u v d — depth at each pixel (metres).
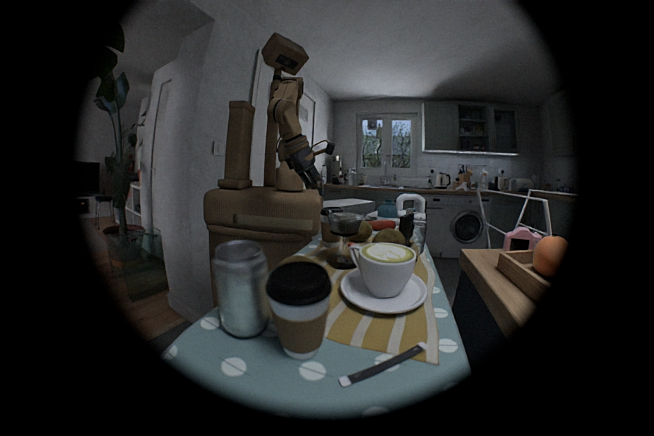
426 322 0.221
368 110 3.262
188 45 1.104
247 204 0.642
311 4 1.236
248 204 0.642
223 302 0.182
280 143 0.712
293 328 0.154
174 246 1.048
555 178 1.912
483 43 1.357
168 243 1.075
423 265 0.412
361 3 1.199
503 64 1.567
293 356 0.165
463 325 0.298
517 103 2.395
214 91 1.127
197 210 1.047
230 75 1.239
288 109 0.460
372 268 0.278
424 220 0.801
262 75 1.577
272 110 0.451
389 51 1.799
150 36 1.293
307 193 0.714
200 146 1.064
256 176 1.588
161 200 1.106
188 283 1.002
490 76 1.873
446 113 2.579
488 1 0.897
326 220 0.528
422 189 2.427
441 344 0.174
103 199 2.075
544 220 1.610
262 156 1.657
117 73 1.776
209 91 1.090
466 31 1.274
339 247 0.539
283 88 0.528
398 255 0.299
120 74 1.715
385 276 0.268
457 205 2.277
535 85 1.739
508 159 2.470
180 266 1.028
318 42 1.740
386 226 0.695
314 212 0.638
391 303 0.266
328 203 2.080
